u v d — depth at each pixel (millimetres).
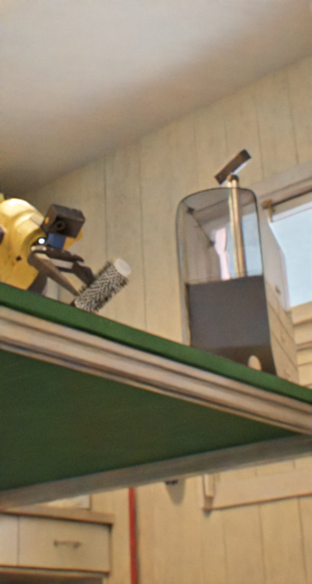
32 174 4284
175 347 1336
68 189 4234
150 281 3697
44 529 3217
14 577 3281
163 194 3794
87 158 4159
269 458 1842
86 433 1764
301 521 2923
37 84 3615
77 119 3857
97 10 3211
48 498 2217
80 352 1195
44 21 3259
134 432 1766
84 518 3333
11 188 4406
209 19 3272
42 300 1156
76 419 1659
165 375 1315
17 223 1790
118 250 3880
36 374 1392
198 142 3743
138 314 3688
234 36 3365
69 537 3289
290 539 2929
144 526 3349
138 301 3710
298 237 4807
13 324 1132
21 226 1769
